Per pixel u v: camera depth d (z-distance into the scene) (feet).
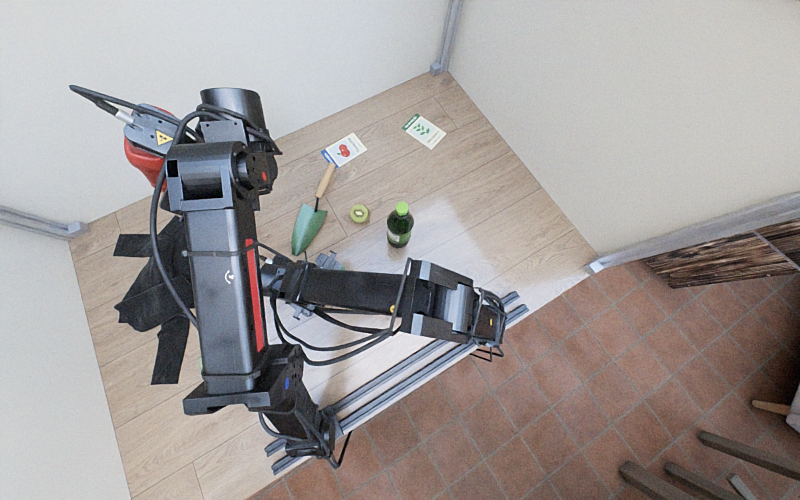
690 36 1.360
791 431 4.163
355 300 1.175
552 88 2.130
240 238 0.889
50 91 1.653
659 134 1.666
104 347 2.251
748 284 4.818
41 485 1.586
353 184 2.712
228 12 1.765
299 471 3.954
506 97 2.577
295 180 2.719
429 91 3.061
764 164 1.348
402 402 4.226
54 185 2.125
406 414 4.179
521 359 4.423
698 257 4.131
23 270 2.057
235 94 0.983
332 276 1.298
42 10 1.381
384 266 2.473
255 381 0.917
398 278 1.098
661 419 4.193
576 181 2.344
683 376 4.373
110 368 2.206
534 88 2.269
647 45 1.518
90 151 2.049
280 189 2.688
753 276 3.706
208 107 0.943
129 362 2.220
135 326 2.281
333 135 2.878
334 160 2.778
